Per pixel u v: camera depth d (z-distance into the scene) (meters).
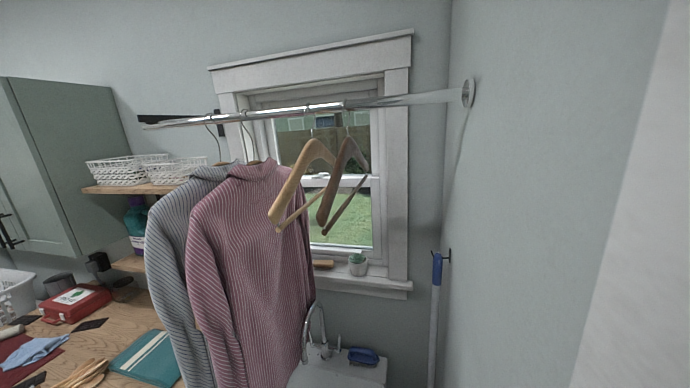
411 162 0.791
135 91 1.035
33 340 1.099
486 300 0.362
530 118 0.235
